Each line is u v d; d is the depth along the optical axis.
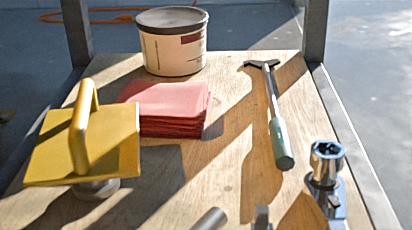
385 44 1.765
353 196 0.681
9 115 1.344
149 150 0.808
